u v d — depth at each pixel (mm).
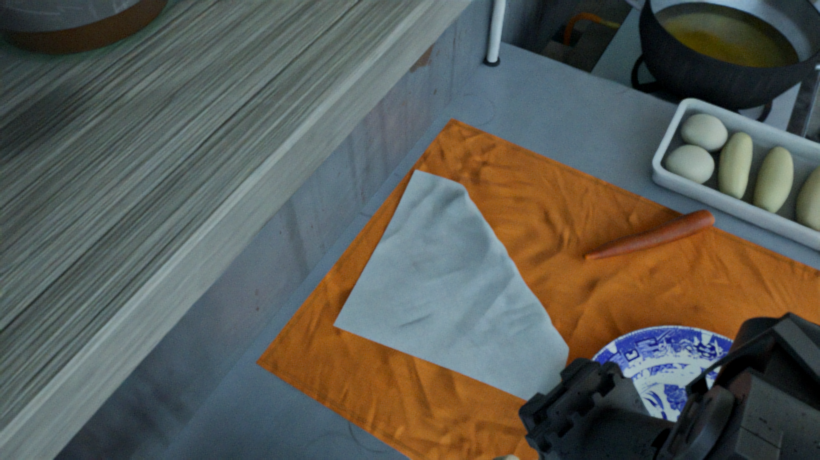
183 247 164
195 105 195
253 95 198
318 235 701
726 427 247
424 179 807
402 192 795
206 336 581
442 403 631
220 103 196
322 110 195
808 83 1065
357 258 736
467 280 710
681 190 785
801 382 297
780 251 742
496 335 674
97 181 177
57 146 185
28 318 151
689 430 273
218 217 170
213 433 614
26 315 151
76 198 173
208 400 634
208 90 200
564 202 786
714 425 247
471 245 735
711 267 728
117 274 158
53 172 179
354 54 210
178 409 593
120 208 171
